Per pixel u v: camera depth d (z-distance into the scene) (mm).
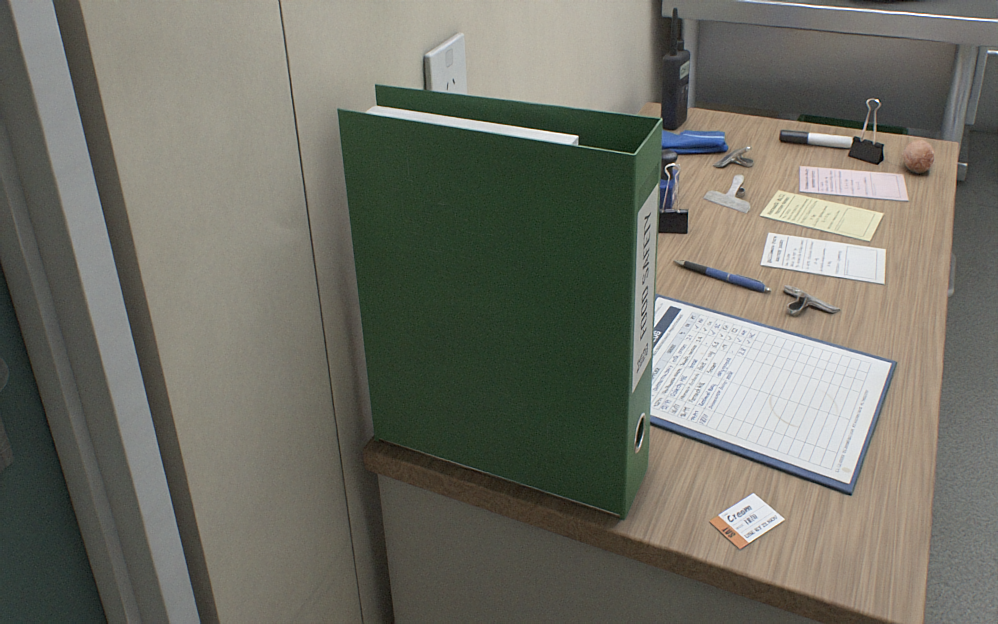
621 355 792
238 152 750
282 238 821
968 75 1598
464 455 926
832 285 1193
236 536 826
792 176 1466
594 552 892
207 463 774
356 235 871
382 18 915
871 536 838
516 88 1242
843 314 1137
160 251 688
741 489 894
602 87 1574
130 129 644
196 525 775
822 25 1647
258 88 761
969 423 2174
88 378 655
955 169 1464
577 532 877
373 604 1089
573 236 766
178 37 672
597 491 867
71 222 598
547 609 954
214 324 755
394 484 981
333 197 885
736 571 812
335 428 951
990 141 3503
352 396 973
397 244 853
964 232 2931
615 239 749
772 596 804
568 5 1371
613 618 916
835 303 1158
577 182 743
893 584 792
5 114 577
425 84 1014
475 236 810
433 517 975
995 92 3511
